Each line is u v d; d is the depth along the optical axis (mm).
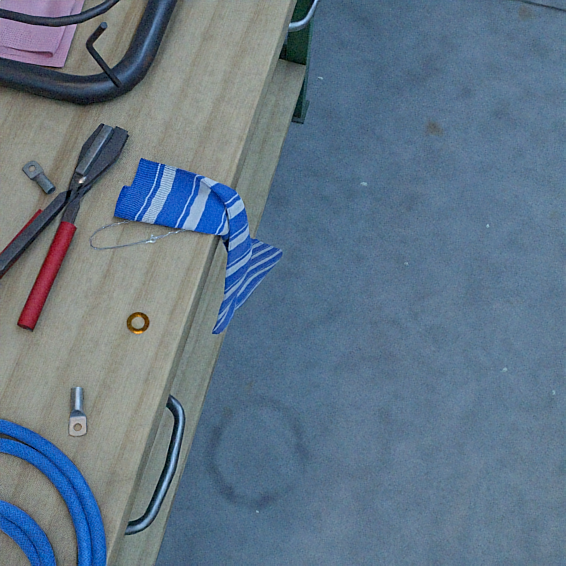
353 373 1538
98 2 770
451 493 1466
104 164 693
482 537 1441
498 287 1611
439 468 1481
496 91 1774
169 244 684
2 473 613
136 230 688
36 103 728
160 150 716
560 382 1546
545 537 1444
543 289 1613
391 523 1443
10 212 689
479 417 1517
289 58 1550
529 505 1463
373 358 1550
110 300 665
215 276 1394
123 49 752
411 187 1683
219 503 1445
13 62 716
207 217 687
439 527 1444
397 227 1650
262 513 1442
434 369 1547
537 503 1465
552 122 1751
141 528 727
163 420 1303
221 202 694
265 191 1455
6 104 727
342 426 1502
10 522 592
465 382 1540
